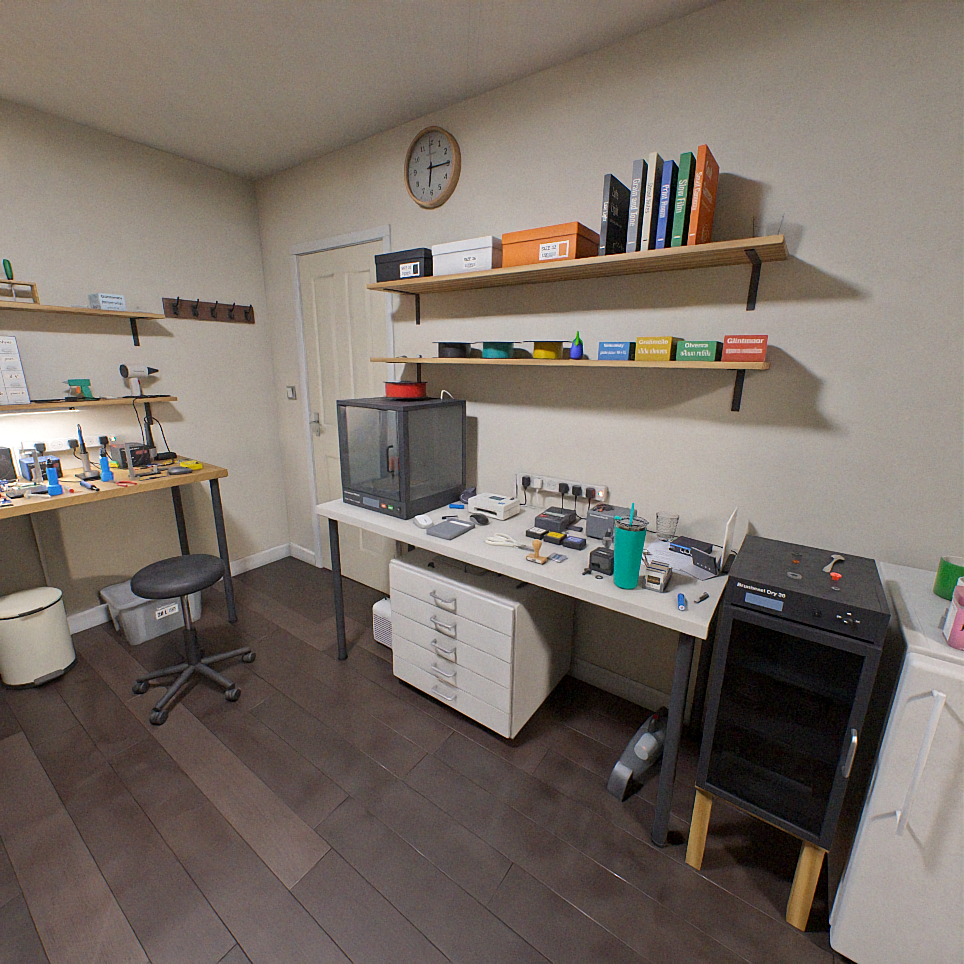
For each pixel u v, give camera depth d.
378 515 1.910
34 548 2.223
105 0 1.381
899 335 1.271
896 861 0.992
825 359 1.375
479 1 1.363
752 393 1.500
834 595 1.014
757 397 1.494
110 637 2.363
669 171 1.323
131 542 2.550
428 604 1.800
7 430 2.086
